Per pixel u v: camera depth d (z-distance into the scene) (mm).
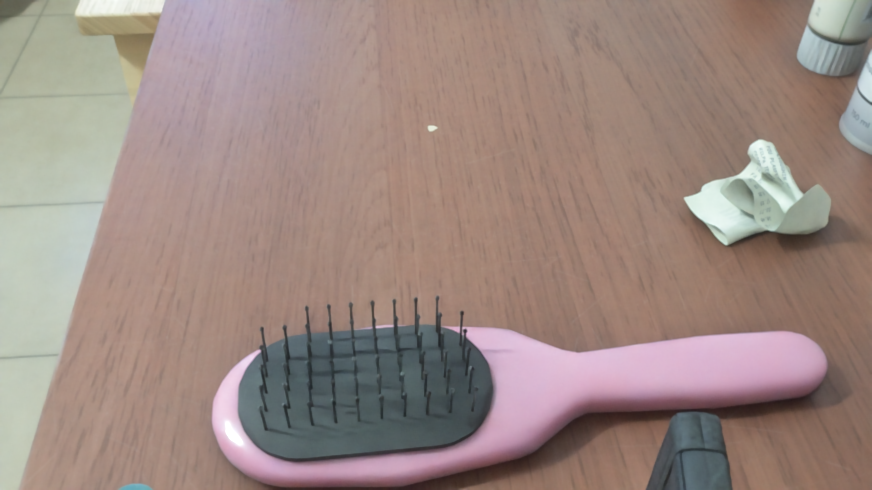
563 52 515
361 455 289
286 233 393
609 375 313
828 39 490
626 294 368
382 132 452
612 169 432
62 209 1702
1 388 1377
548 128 457
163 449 307
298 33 527
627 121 463
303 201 410
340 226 397
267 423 292
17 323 1480
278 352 313
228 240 389
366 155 437
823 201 387
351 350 314
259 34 526
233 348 342
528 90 484
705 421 209
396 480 289
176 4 553
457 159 436
